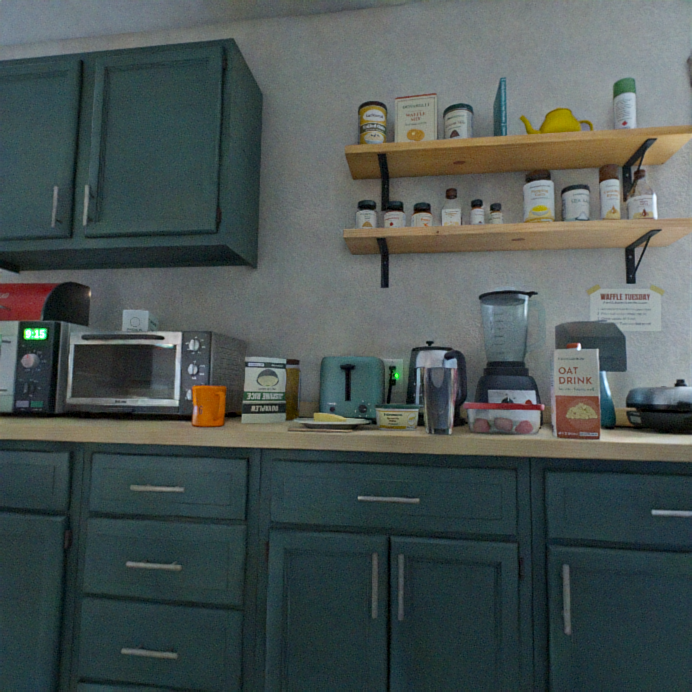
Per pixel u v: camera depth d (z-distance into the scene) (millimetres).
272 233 1826
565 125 1538
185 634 1132
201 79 1574
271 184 1844
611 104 1686
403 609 1037
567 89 1713
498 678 1032
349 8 1855
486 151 1569
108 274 1910
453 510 1070
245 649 1129
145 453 1210
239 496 1147
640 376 1592
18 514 1229
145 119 1590
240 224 1648
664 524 1006
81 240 1596
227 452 1179
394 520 1089
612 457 1011
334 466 1121
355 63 1840
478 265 1702
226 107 1563
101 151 1596
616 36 1705
